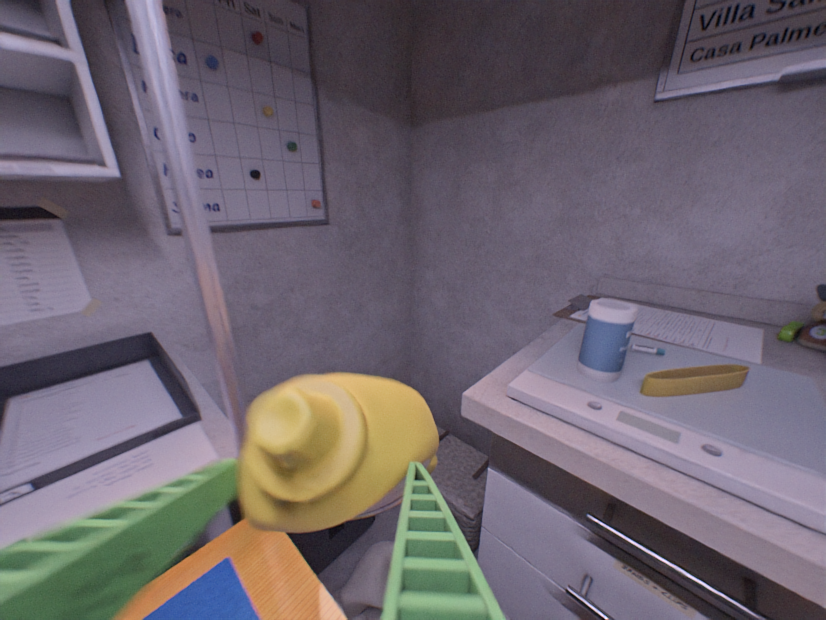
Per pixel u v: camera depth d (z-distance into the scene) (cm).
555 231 93.9
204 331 84.9
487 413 42.0
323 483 9.9
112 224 67.0
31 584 6.3
